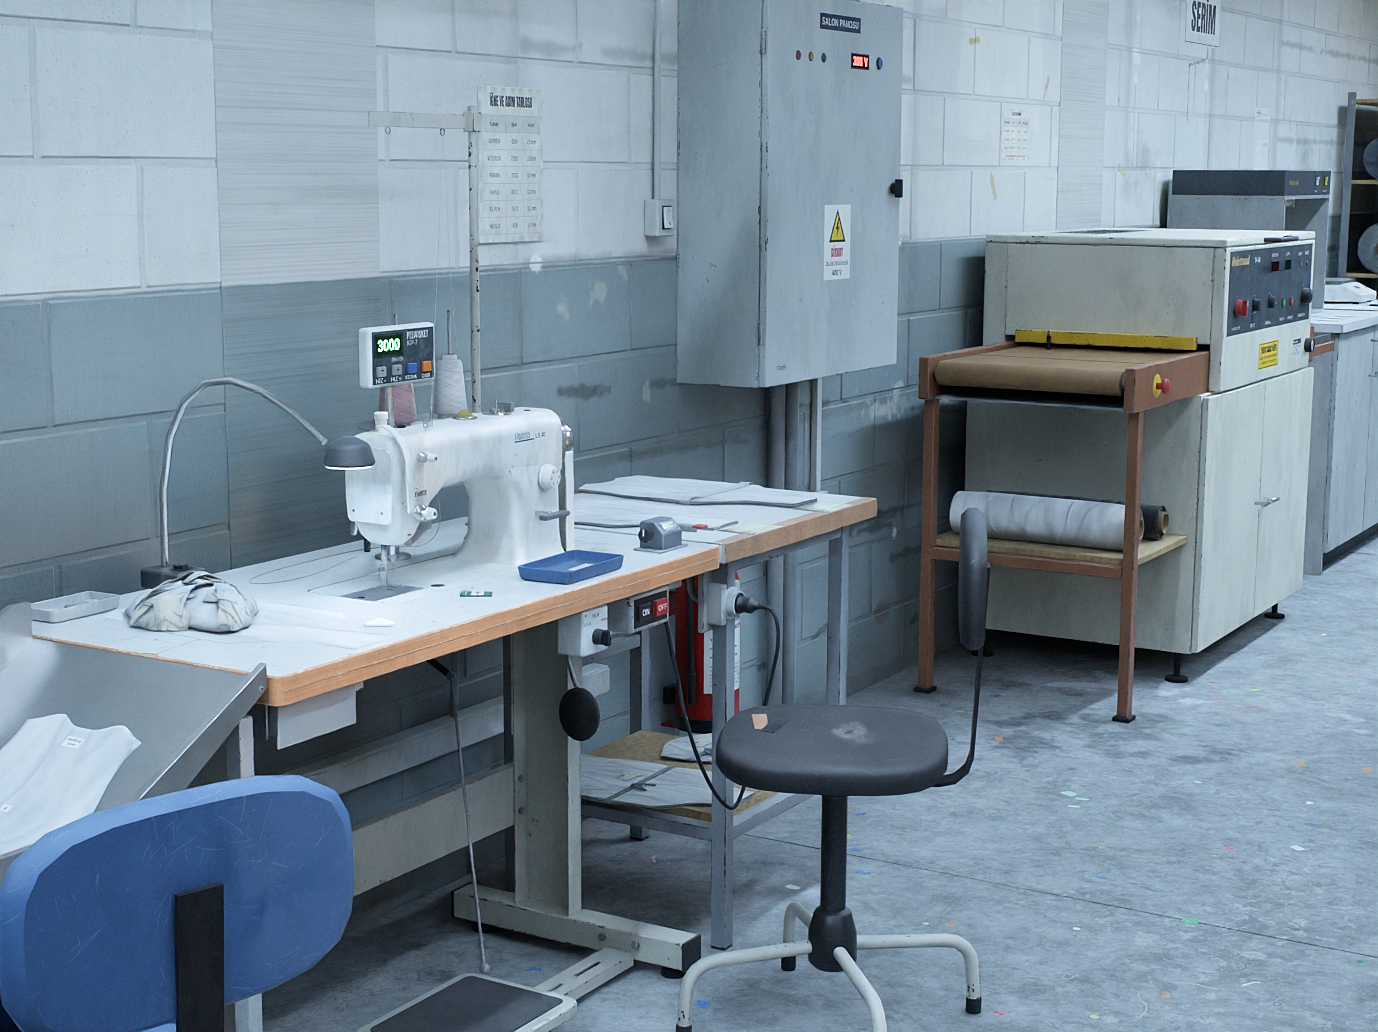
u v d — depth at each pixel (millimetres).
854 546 5465
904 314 5600
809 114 4551
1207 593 5637
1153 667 5845
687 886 4042
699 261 4535
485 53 3912
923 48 5547
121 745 2562
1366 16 9563
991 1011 3445
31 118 3007
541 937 3770
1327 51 9037
